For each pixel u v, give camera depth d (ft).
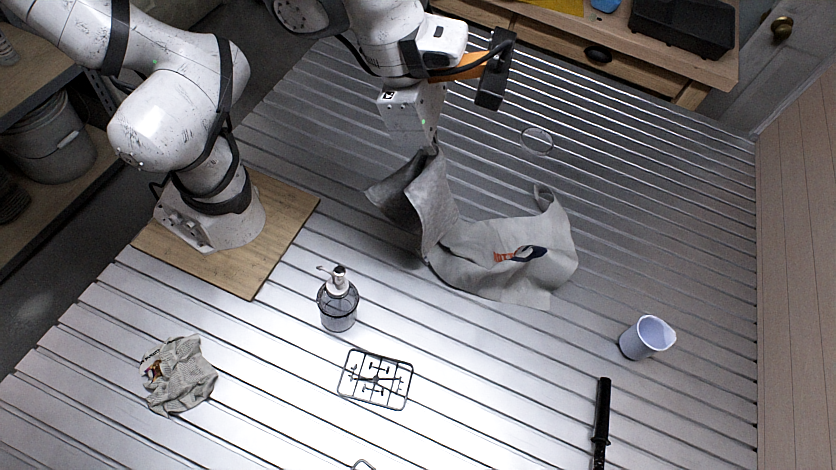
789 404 2.837
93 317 2.787
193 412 2.595
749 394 3.126
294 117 3.863
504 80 1.819
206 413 2.601
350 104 4.035
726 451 2.900
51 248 5.790
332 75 4.194
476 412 2.815
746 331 3.386
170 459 2.459
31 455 2.376
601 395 2.910
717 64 4.931
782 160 3.973
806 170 3.605
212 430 2.561
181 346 2.727
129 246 3.059
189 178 2.530
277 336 2.890
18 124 5.003
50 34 1.952
